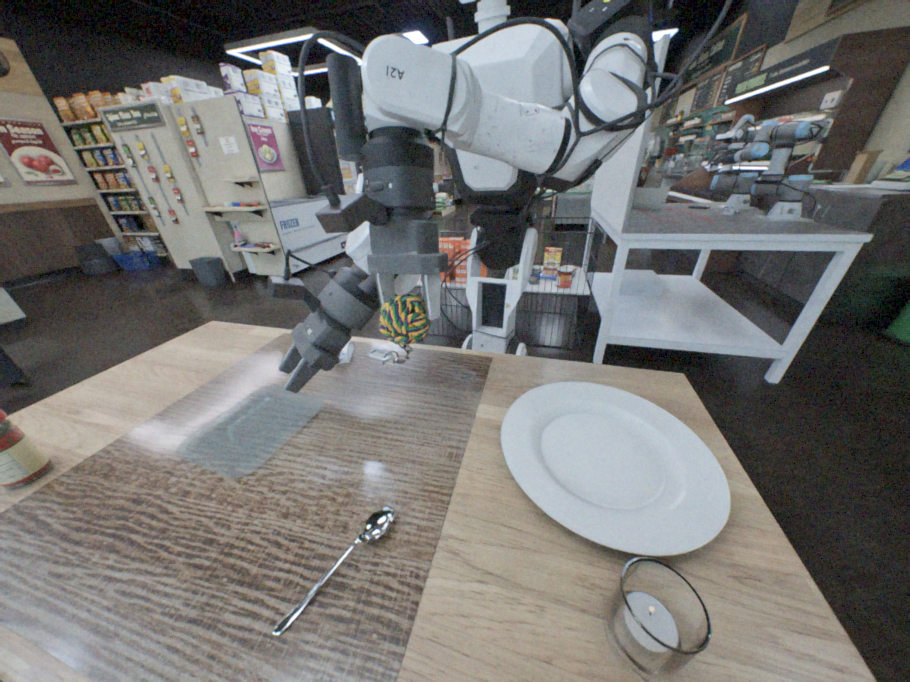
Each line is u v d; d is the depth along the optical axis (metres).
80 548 0.343
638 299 2.262
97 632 0.278
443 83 0.308
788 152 1.574
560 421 0.471
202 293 3.570
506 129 0.357
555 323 2.487
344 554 0.313
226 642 0.268
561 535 0.333
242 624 0.278
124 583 0.311
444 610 0.281
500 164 0.634
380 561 0.318
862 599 0.882
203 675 0.250
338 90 0.325
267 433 0.484
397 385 0.577
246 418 0.517
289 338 0.766
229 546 0.338
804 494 1.158
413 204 0.349
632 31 0.447
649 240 1.525
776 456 1.308
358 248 0.463
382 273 0.399
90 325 2.895
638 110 0.346
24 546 0.348
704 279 3.209
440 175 9.453
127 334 2.682
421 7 6.440
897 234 1.929
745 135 1.809
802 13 3.463
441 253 0.374
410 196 0.345
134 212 4.751
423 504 0.370
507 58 0.512
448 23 0.658
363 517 0.359
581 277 2.198
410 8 6.527
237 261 3.906
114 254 4.893
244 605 0.290
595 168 0.456
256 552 0.331
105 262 4.570
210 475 0.420
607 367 0.598
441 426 0.480
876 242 1.974
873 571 0.938
